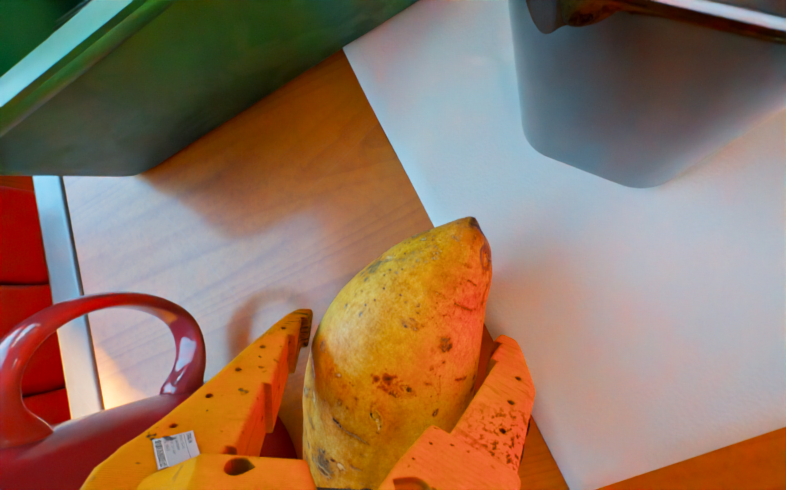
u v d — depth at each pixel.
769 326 0.122
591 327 0.138
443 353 0.110
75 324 0.223
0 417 0.110
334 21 0.155
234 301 0.189
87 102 0.142
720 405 0.124
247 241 0.190
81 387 0.217
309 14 0.146
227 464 0.067
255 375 0.102
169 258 0.205
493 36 0.158
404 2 0.162
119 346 0.211
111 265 0.218
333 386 0.115
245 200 0.192
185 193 0.206
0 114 0.121
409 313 0.110
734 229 0.127
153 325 0.204
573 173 0.144
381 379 0.110
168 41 0.130
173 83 0.151
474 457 0.073
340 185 0.176
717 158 0.130
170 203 0.208
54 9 0.235
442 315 0.110
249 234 0.190
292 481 0.064
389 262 0.119
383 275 0.116
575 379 0.138
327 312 0.127
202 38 0.135
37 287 0.582
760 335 0.122
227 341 0.188
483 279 0.116
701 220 0.130
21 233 0.589
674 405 0.128
